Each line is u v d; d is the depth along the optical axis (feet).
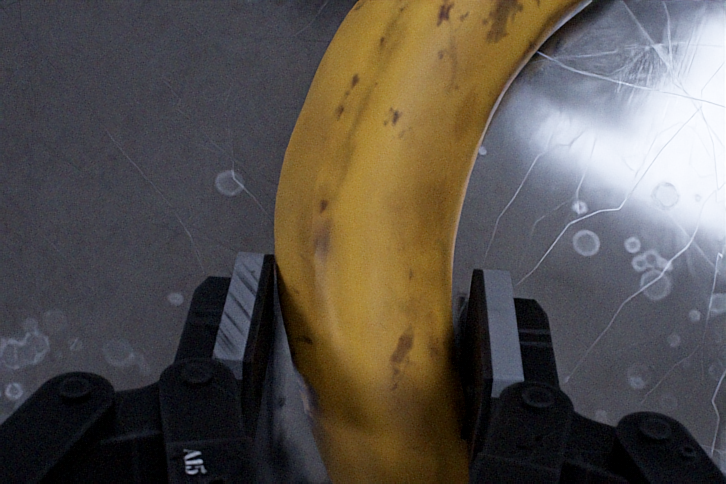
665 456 0.581
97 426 0.580
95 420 0.576
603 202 0.806
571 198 0.807
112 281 0.790
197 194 0.802
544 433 0.591
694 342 0.790
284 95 0.816
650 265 0.799
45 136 0.808
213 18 0.826
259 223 0.799
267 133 0.811
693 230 0.804
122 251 0.794
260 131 0.811
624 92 0.821
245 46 0.822
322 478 0.769
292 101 0.815
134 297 0.788
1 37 0.820
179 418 0.582
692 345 0.789
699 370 0.786
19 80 0.815
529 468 0.543
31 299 0.787
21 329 0.783
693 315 0.793
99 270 0.791
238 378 0.639
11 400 0.774
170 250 0.795
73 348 0.781
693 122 0.818
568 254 0.799
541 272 0.797
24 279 0.789
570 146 0.813
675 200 0.808
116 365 0.780
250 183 0.804
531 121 0.816
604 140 0.815
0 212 0.797
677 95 0.822
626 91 0.822
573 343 0.788
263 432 0.773
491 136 0.814
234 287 0.694
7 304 0.786
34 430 0.565
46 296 0.787
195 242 0.796
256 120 0.812
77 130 0.809
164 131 0.810
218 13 0.826
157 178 0.804
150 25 0.824
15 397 0.774
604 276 0.797
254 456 0.537
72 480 0.596
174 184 0.803
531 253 0.799
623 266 0.799
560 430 0.594
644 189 0.809
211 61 0.820
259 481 0.523
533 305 0.723
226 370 0.619
